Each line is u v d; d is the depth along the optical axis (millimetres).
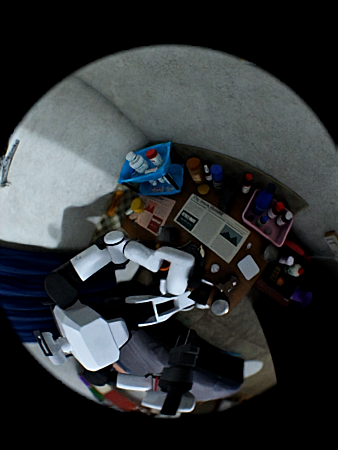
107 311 327
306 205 230
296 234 435
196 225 605
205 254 565
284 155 182
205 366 581
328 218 134
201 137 388
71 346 131
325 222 160
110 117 357
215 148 409
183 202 662
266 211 451
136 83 157
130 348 700
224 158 430
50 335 98
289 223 337
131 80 138
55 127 175
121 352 746
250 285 437
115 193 707
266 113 107
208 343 994
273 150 204
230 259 504
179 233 643
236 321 940
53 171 313
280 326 321
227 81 78
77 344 141
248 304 936
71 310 212
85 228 657
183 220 641
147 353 627
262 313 630
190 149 521
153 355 616
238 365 572
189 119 309
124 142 532
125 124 449
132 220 801
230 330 936
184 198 663
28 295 237
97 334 213
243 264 464
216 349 908
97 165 504
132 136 539
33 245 347
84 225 640
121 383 122
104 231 799
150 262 343
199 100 193
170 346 773
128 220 830
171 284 311
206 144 418
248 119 169
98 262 346
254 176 393
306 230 322
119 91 202
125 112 374
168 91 188
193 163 501
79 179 465
